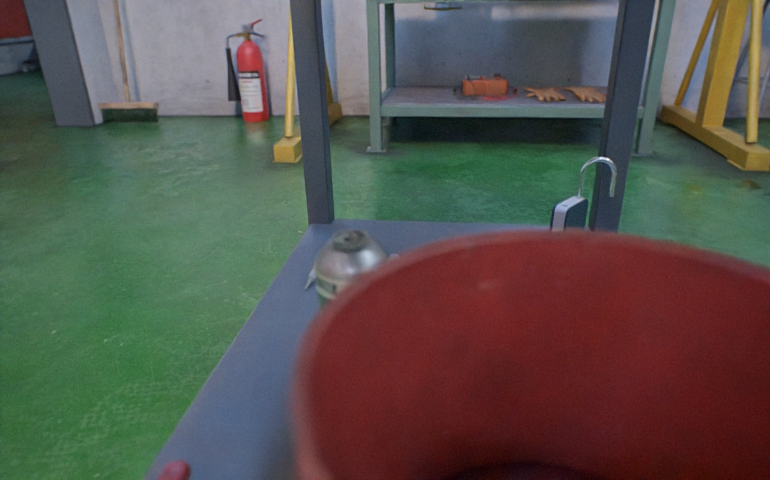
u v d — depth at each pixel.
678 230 1.417
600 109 2.033
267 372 0.629
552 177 1.851
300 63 0.923
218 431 0.543
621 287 0.327
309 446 0.178
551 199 1.654
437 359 0.339
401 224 1.039
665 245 0.309
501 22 2.624
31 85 4.389
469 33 2.664
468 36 2.670
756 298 0.280
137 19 2.852
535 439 0.381
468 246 0.321
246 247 1.385
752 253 1.283
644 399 0.341
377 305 0.292
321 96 0.944
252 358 0.654
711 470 0.318
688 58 2.576
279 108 2.949
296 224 1.518
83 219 1.593
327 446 0.247
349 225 1.030
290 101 2.115
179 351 0.978
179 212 1.627
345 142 2.363
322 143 0.977
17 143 2.512
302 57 0.919
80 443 0.775
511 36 2.644
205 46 2.863
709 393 0.310
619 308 0.331
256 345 0.679
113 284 1.218
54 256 1.361
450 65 2.738
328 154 1.009
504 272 0.334
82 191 1.834
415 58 2.747
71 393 0.877
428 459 0.362
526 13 2.593
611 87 0.886
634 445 0.354
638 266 0.318
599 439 0.367
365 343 0.288
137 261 1.324
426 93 2.372
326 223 1.041
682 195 1.660
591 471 0.378
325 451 0.242
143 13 2.835
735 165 1.916
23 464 0.741
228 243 1.410
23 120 3.024
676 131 2.422
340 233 0.506
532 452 0.385
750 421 0.293
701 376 0.312
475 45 2.683
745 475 0.299
